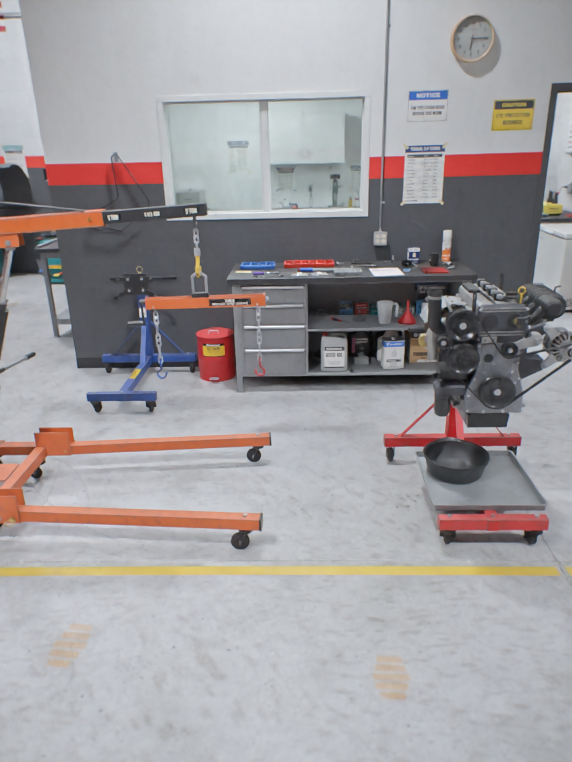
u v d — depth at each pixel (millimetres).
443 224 4905
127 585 2743
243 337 4663
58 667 2327
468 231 4920
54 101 4666
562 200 7987
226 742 2021
